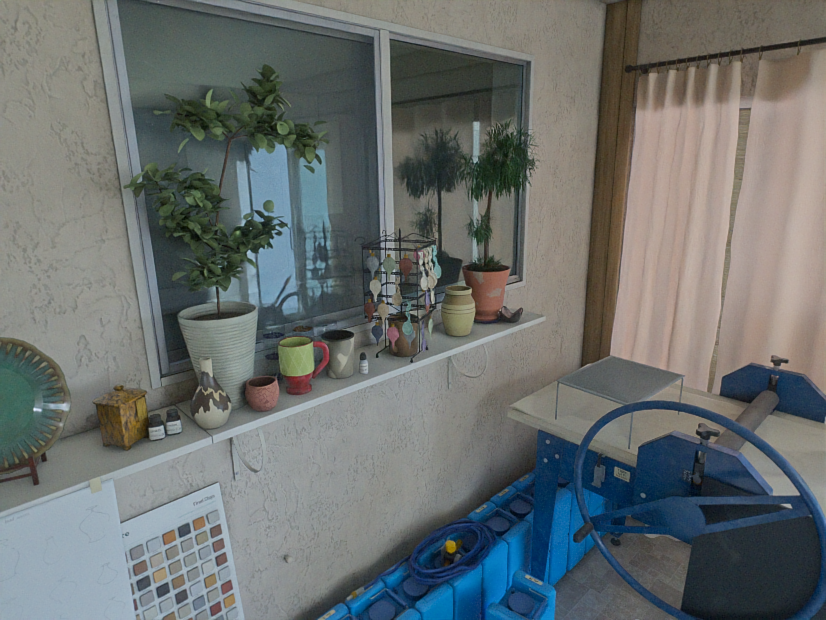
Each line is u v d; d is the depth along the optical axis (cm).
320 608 178.8
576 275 260.2
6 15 96.9
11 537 91.6
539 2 203.1
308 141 127.1
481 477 233.1
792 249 193.8
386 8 154.7
